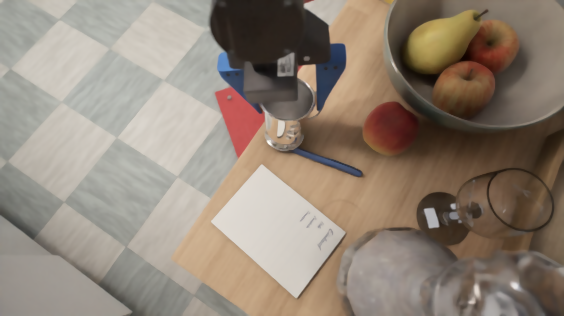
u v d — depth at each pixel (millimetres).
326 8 1443
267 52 209
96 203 1192
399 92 403
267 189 439
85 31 1430
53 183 1219
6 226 1021
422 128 466
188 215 1172
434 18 481
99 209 1185
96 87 1342
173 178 1215
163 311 1075
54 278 879
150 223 1166
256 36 197
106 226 1165
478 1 459
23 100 1330
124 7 1467
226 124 1265
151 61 1376
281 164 454
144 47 1398
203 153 1244
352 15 530
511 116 418
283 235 420
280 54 211
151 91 1331
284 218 427
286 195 436
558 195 427
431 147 457
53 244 1150
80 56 1391
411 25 475
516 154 451
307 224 424
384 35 398
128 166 1233
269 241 418
